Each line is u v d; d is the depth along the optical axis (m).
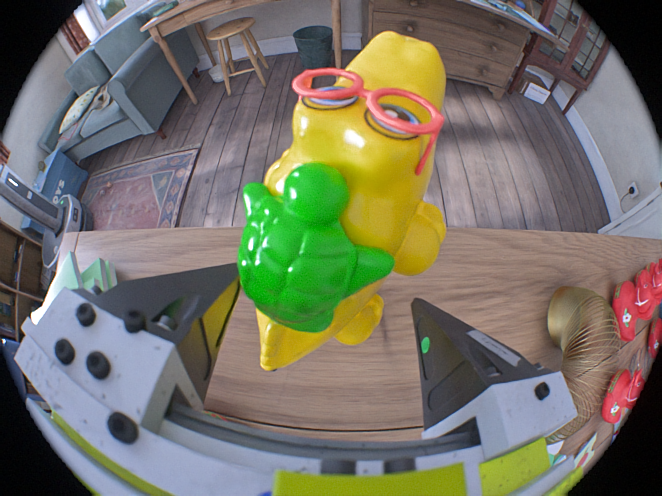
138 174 1.224
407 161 0.061
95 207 1.191
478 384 0.055
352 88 0.059
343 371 0.184
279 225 0.063
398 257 0.093
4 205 0.514
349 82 0.070
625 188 0.738
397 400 0.172
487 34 0.822
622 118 0.574
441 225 0.097
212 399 0.178
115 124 1.029
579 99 1.013
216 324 0.072
